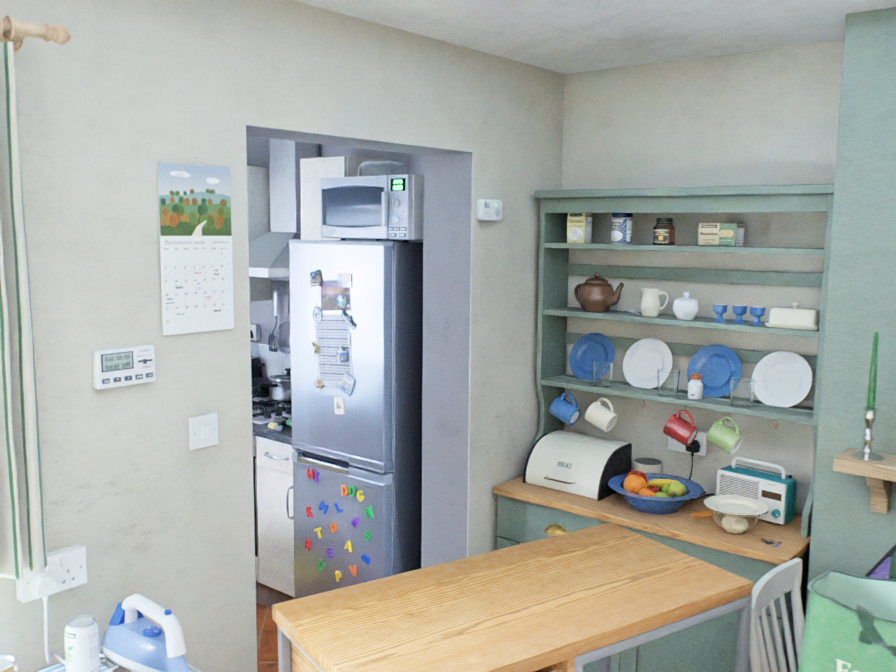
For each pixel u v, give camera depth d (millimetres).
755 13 2435
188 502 2225
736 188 2781
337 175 3851
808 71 2835
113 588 2080
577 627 1836
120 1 1960
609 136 3319
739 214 3026
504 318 3250
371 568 3450
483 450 3221
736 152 3012
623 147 3285
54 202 1884
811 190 2635
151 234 2074
